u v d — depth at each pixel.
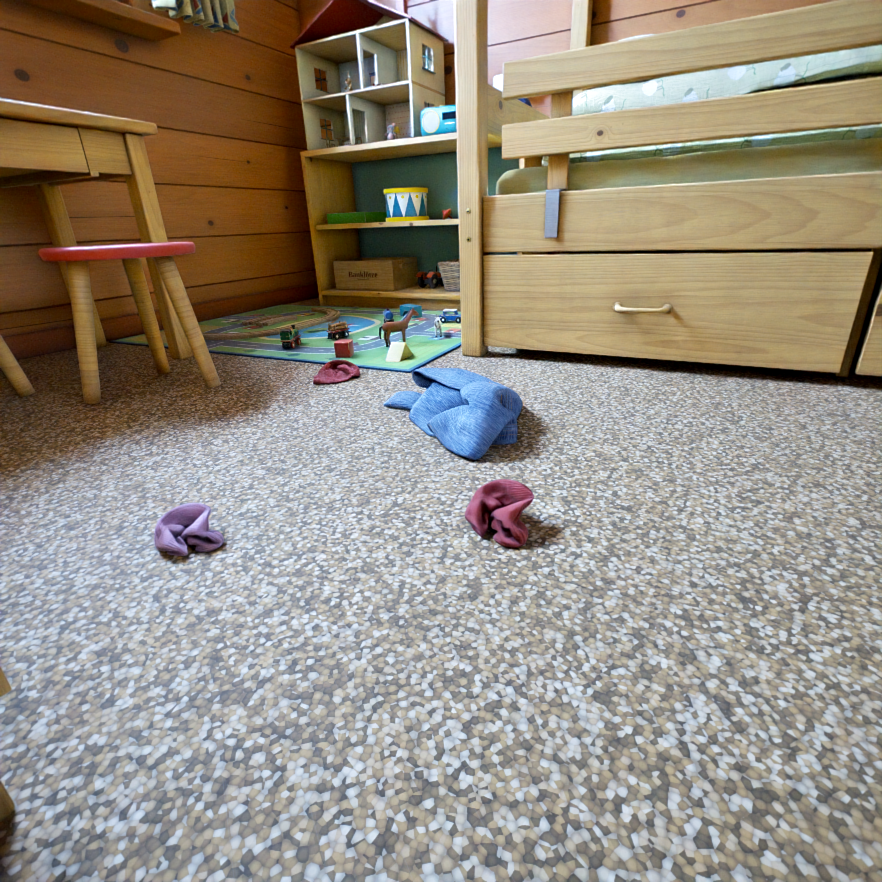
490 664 0.391
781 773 0.308
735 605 0.440
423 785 0.309
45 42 1.396
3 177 1.269
